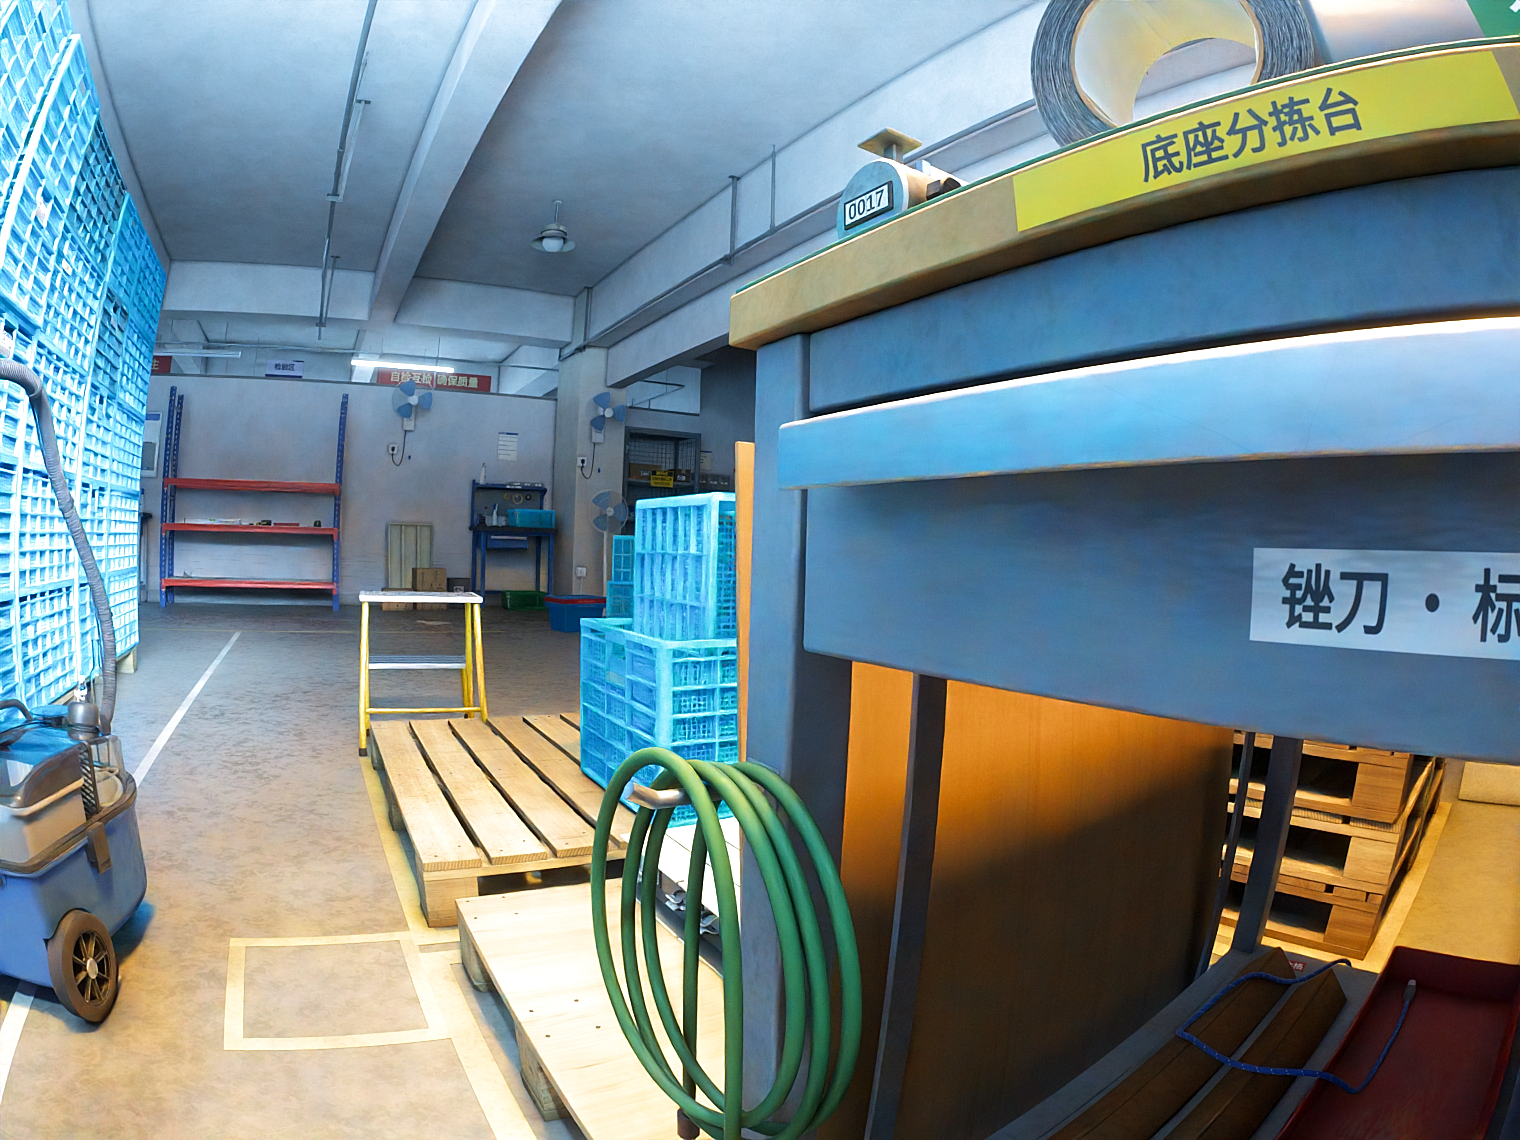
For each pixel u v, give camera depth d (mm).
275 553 6580
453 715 2822
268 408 6495
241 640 4183
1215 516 167
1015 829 535
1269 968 605
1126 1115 436
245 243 5480
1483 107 79
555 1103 711
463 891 1199
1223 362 133
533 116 4091
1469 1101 263
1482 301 101
